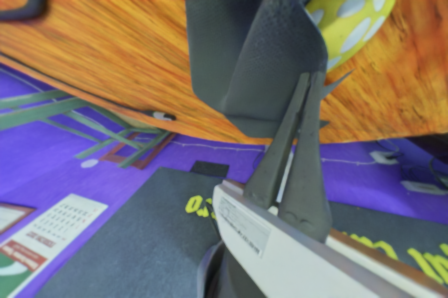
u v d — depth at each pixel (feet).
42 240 1.307
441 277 0.984
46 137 2.060
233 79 0.221
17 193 1.816
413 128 0.383
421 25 0.194
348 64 0.263
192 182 1.804
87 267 1.097
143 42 0.313
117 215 1.455
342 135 0.490
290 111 0.171
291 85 0.209
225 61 0.302
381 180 1.800
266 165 0.180
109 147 2.698
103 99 0.601
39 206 1.641
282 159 0.167
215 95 0.382
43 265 1.149
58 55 0.416
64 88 0.612
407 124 0.374
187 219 1.395
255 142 0.722
